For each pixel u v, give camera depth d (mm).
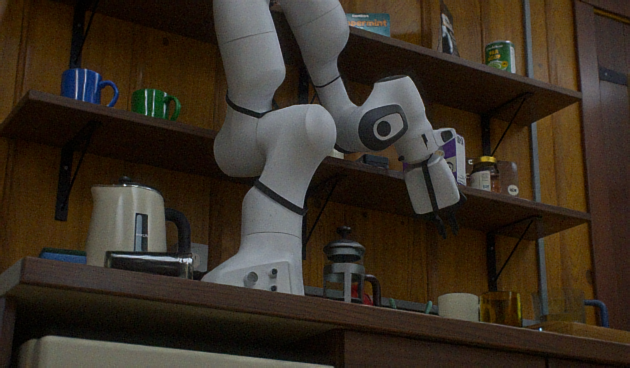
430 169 2193
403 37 2699
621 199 2948
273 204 1855
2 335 1513
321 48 2063
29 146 2102
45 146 2119
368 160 2295
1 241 2020
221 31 1911
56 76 2174
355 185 2323
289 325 1723
